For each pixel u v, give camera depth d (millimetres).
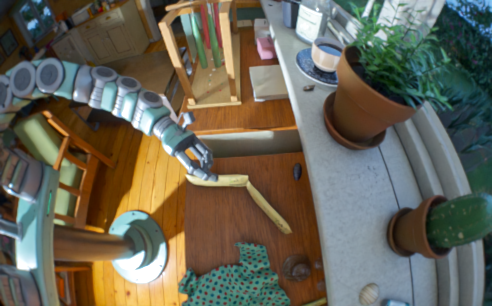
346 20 432
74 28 1357
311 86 332
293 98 318
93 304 521
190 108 521
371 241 180
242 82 587
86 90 276
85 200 790
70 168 759
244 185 448
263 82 556
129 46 1916
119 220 945
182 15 842
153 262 824
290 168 486
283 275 330
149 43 2309
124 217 964
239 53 667
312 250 363
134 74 1189
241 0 858
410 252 153
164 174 1201
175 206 1077
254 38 763
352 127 226
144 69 1218
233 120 499
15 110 148
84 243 433
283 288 311
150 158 1266
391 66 153
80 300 491
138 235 837
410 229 140
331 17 484
